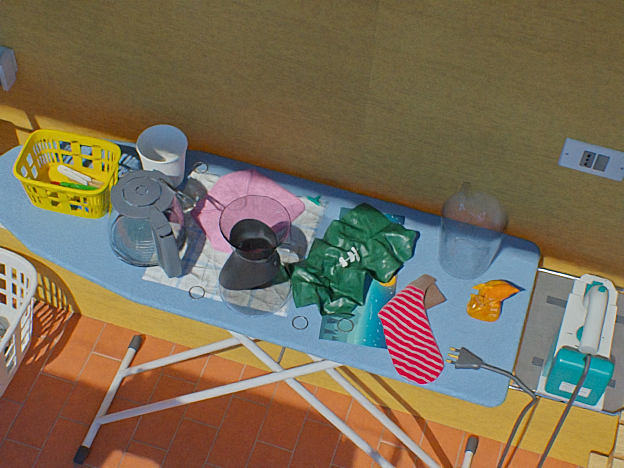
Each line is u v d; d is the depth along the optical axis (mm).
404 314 2039
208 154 2269
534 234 2203
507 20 1808
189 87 2179
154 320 2956
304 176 2285
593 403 1948
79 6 2096
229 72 2110
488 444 2883
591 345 1884
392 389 2852
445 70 1935
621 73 1820
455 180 2151
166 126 2181
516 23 1807
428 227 2184
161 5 2026
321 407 2467
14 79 2296
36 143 2169
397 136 2104
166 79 2182
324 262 2087
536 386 2000
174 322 2931
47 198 2127
